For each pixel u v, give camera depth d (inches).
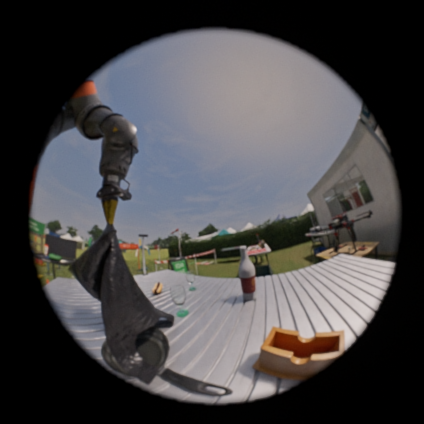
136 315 3.59
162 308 10.13
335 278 5.27
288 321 4.42
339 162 24.39
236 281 21.27
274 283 14.58
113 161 4.93
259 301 10.55
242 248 15.48
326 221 60.76
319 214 73.01
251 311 8.71
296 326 3.25
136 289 5.70
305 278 11.06
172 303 12.28
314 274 10.21
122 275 4.91
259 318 6.84
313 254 68.44
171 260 66.33
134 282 6.08
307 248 97.05
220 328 6.70
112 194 5.96
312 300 5.35
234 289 17.03
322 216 67.46
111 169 5.07
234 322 7.23
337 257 9.22
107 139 3.31
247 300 11.61
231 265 141.78
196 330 6.17
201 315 9.33
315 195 73.72
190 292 17.43
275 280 15.65
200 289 19.01
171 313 9.21
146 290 15.86
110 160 4.63
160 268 151.24
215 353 2.82
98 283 2.99
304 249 99.10
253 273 13.21
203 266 163.53
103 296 2.29
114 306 2.49
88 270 2.39
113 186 5.66
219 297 15.00
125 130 4.25
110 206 5.70
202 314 9.58
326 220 60.61
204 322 7.75
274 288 12.88
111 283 3.48
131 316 3.12
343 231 34.72
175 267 65.43
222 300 13.32
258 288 14.87
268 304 9.03
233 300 12.76
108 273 3.72
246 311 9.00
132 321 2.84
